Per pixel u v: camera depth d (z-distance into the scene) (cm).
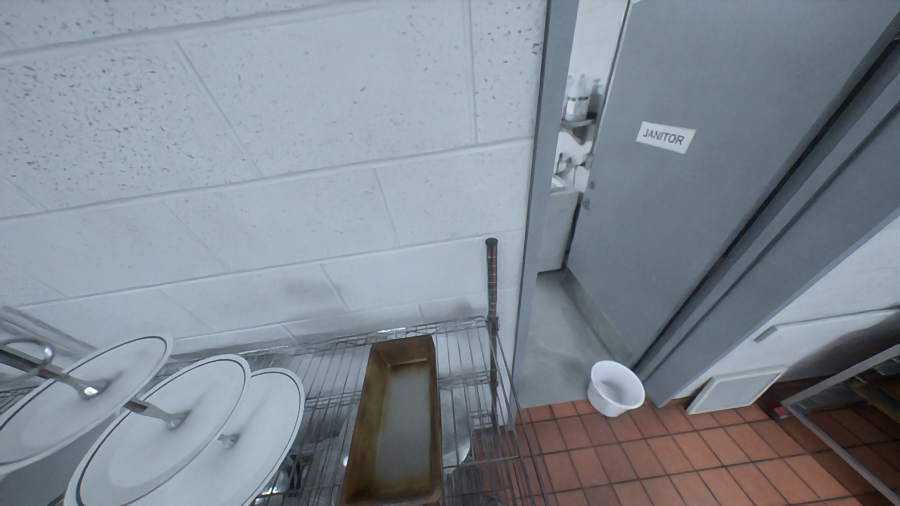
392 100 36.1
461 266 58.8
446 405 77.6
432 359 43.9
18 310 54.1
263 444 42.0
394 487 35.2
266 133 37.1
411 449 38.7
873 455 121.2
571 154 220.5
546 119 38.7
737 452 128.2
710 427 137.9
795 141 71.0
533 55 34.3
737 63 81.2
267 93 34.1
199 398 38.3
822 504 110.8
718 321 104.5
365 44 31.9
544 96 36.6
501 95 37.0
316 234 49.2
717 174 92.2
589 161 192.4
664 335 133.8
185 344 67.3
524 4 30.9
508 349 86.8
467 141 40.7
